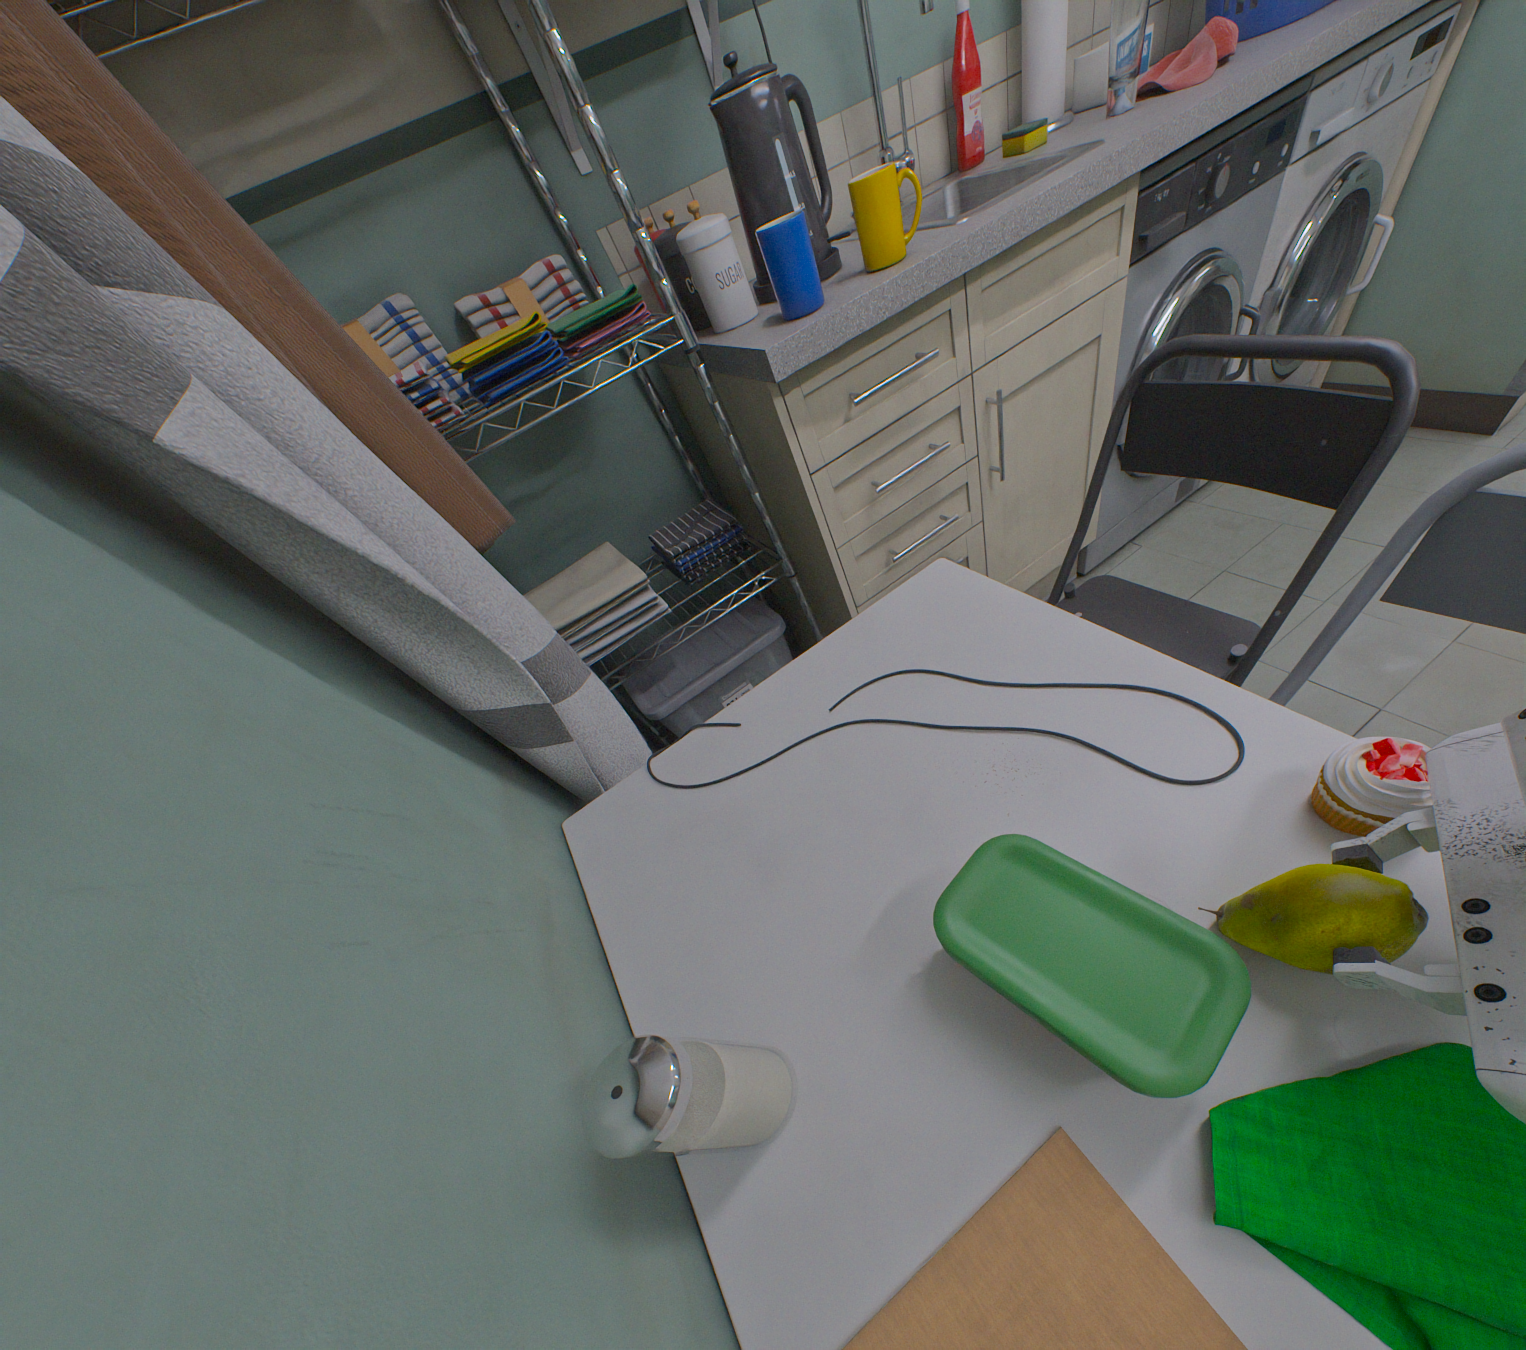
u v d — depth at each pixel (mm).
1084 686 447
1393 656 1194
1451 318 1434
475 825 401
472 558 435
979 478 1114
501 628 453
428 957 272
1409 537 477
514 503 1072
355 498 356
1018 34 1091
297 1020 198
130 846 191
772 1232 289
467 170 796
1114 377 1162
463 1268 188
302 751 298
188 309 286
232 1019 180
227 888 210
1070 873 289
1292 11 1050
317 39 671
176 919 187
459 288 861
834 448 884
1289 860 325
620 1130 213
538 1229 221
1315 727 371
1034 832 384
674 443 1157
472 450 709
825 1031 343
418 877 308
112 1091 145
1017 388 1028
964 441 1030
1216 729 391
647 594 1028
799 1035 347
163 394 263
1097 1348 229
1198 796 365
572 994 357
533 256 887
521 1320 192
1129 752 401
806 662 579
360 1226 171
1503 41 1136
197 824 217
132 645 251
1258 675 1264
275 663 332
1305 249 1260
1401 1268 207
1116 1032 243
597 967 409
